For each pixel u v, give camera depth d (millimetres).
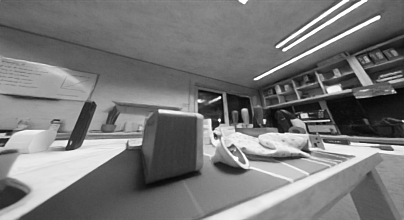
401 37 1163
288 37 1306
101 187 68
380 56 1268
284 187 73
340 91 1510
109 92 1458
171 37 1351
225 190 66
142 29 1245
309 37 1339
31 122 1077
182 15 1089
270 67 1987
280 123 1267
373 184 183
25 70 1170
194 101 2018
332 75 1779
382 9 1024
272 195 64
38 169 102
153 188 67
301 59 1756
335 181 94
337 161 128
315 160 132
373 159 170
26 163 118
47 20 1148
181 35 1322
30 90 1140
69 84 1296
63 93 1246
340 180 99
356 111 1411
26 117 1073
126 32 1285
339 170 106
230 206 54
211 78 2417
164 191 64
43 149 188
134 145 194
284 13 1065
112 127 1213
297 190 70
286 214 59
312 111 1854
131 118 1474
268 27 1211
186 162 83
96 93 1390
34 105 1122
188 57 1725
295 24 1175
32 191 61
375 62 1293
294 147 183
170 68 2017
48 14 1088
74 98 1275
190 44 1461
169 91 1857
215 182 75
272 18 1113
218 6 1008
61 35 1332
